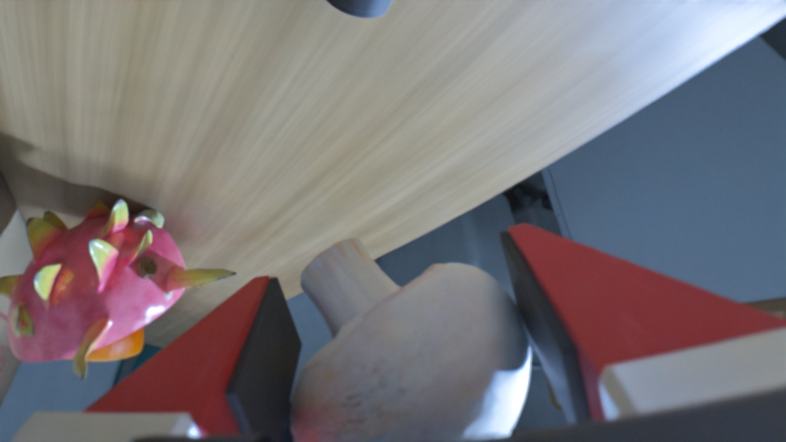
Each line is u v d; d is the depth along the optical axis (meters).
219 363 0.059
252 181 0.178
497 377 0.053
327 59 0.121
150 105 0.150
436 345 0.056
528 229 0.070
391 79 0.123
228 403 0.056
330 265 0.079
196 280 0.173
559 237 0.065
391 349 0.057
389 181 0.163
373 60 0.119
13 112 0.171
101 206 0.225
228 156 0.166
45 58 0.141
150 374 0.060
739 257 0.667
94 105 0.156
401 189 0.167
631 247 0.804
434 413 0.050
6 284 0.186
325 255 0.081
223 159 0.168
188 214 0.216
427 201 0.171
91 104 0.156
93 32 0.127
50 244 0.189
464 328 0.058
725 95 0.845
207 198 0.197
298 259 0.241
